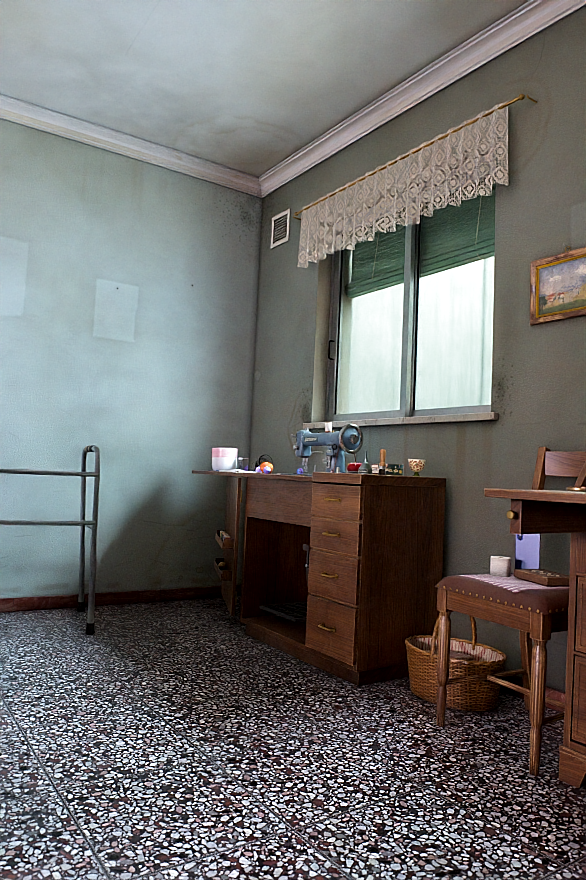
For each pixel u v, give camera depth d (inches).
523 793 62.56
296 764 67.27
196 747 70.23
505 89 101.45
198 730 74.91
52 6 100.31
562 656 86.74
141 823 54.31
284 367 149.43
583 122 89.54
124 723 75.74
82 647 106.20
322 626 96.91
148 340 145.91
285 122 133.11
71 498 135.61
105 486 139.73
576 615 66.16
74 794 58.48
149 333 146.08
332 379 140.34
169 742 71.15
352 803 59.56
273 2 97.93
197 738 72.64
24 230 131.30
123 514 141.82
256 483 119.13
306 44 107.72
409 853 51.67
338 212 132.33
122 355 142.47
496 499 97.83
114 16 102.39
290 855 50.75
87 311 138.31
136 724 75.65
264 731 75.60
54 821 53.71
